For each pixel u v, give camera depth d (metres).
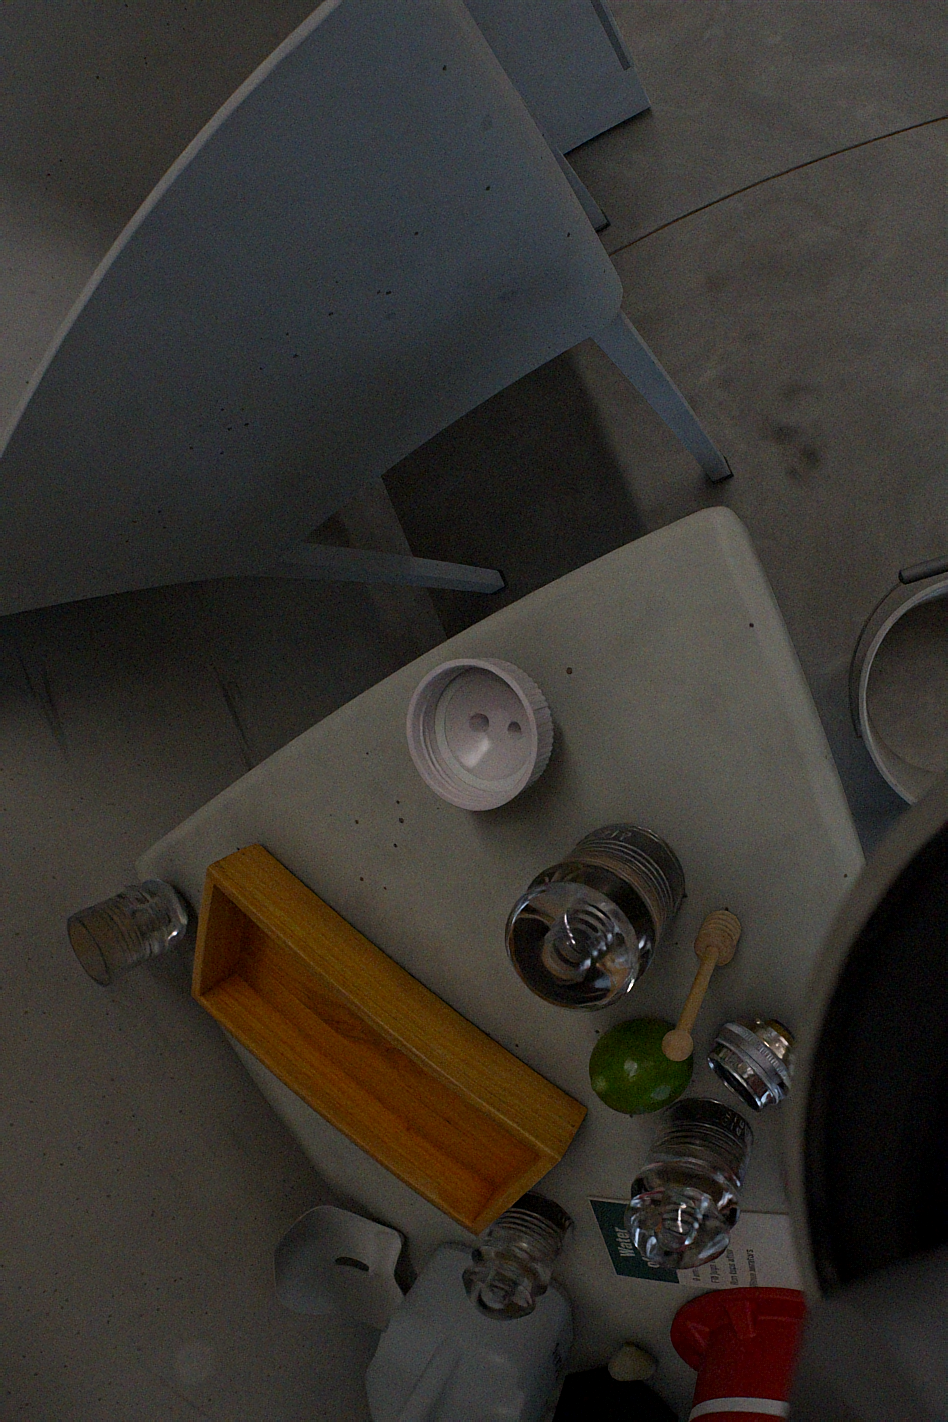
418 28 0.104
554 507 0.949
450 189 0.190
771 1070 0.304
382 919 0.402
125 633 0.527
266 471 0.369
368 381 0.327
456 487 0.977
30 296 0.306
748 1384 0.389
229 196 0.140
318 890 0.412
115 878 0.485
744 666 0.276
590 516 0.940
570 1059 0.399
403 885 0.385
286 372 0.274
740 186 0.645
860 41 0.472
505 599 1.037
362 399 0.344
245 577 0.692
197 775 0.592
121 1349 0.353
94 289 0.143
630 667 0.291
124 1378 0.343
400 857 0.377
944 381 0.704
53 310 0.330
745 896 0.319
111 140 0.274
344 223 0.185
